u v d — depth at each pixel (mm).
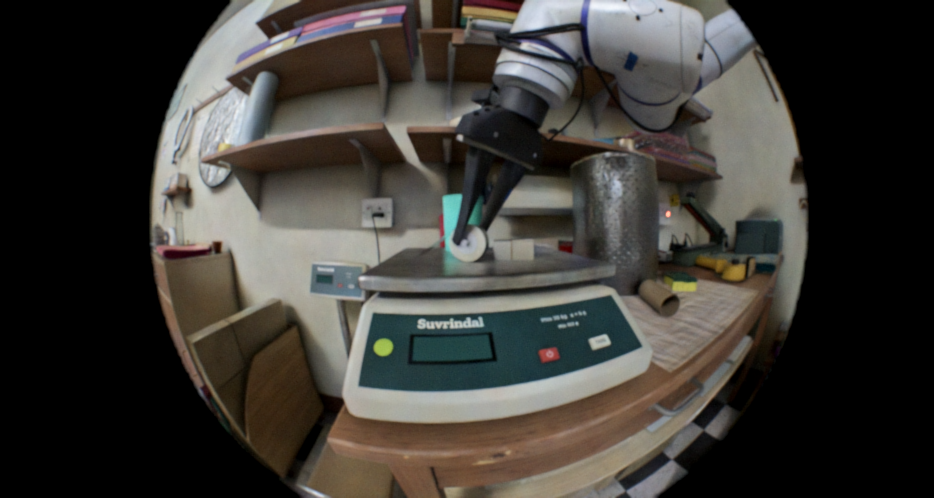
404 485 117
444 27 765
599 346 155
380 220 687
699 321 214
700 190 933
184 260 305
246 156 439
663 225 915
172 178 393
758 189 509
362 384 119
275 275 658
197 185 557
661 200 915
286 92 620
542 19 171
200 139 549
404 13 480
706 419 332
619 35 135
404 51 571
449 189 765
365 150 576
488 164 242
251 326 423
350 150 569
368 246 724
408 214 747
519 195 668
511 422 131
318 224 696
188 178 531
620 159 393
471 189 249
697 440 251
